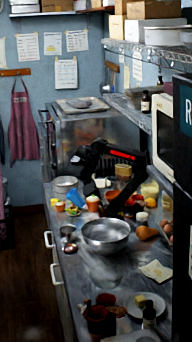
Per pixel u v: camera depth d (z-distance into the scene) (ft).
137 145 9.336
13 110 13.150
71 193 7.466
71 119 9.058
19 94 13.123
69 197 7.269
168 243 6.141
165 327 4.390
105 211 7.035
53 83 13.362
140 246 6.113
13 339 8.057
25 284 9.904
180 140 2.420
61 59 13.309
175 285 2.610
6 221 11.476
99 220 6.380
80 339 4.297
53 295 9.435
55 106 10.505
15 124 13.272
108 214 6.631
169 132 4.663
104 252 5.762
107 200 7.540
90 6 10.213
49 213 7.389
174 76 2.457
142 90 7.249
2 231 11.504
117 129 9.219
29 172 13.592
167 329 4.356
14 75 13.107
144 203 6.966
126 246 6.138
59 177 8.656
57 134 9.026
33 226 12.849
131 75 10.650
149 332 4.188
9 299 9.349
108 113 9.446
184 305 2.536
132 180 6.409
